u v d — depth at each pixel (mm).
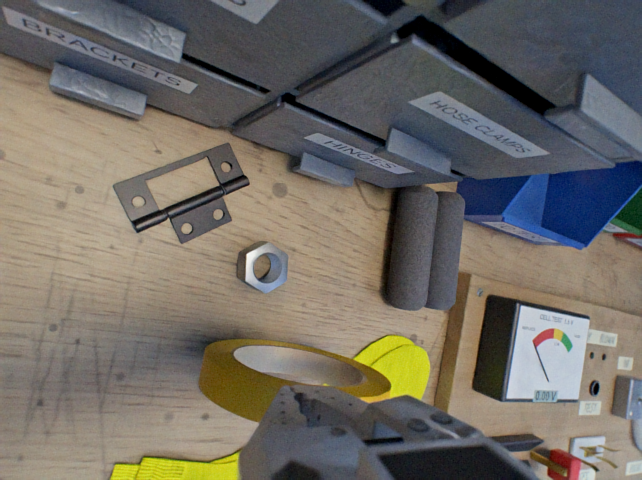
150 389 253
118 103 216
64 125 226
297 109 205
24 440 221
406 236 325
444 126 186
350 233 327
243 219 281
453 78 143
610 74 123
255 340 284
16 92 214
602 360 506
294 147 268
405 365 355
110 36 137
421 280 323
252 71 169
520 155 201
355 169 293
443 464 79
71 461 233
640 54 111
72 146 228
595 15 100
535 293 428
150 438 254
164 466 255
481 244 409
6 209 214
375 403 133
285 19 128
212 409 274
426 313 373
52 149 223
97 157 234
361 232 332
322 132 228
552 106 224
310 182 307
